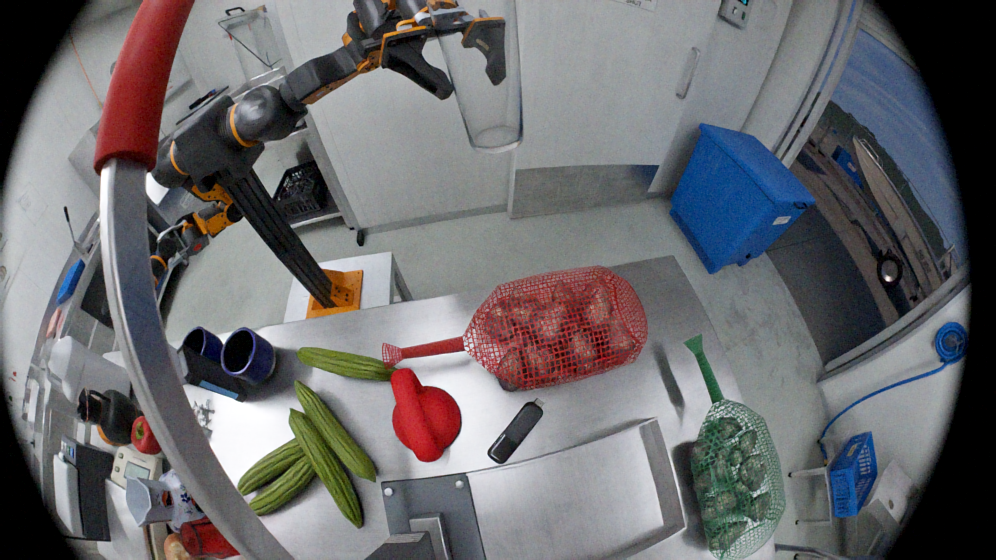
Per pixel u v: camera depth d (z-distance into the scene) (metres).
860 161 1.595
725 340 1.313
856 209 2.516
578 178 1.588
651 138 1.371
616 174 1.596
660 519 0.268
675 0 0.650
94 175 0.690
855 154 1.685
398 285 1.229
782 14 0.518
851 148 1.750
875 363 0.555
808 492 0.673
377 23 0.246
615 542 0.259
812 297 1.431
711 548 0.211
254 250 1.745
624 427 0.354
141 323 0.051
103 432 0.171
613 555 0.248
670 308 0.455
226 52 1.755
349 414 0.370
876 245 1.942
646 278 0.491
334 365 0.375
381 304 0.954
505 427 0.364
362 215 1.619
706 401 0.359
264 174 2.325
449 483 0.311
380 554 0.148
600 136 1.340
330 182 1.437
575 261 1.626
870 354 0.625
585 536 0.270
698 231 1.528
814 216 2.074
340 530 0.274
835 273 1.570
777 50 0.788
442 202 1.681
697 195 1.456
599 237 1.728
